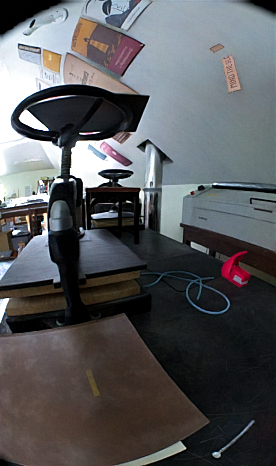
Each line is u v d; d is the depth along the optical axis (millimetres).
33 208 1887
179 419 88
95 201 1107
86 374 129
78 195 378
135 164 2062
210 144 980
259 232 689
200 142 1019
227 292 446
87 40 297
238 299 409
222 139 864
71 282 234
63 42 274
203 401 157
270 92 352
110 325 210
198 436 101
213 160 1140
